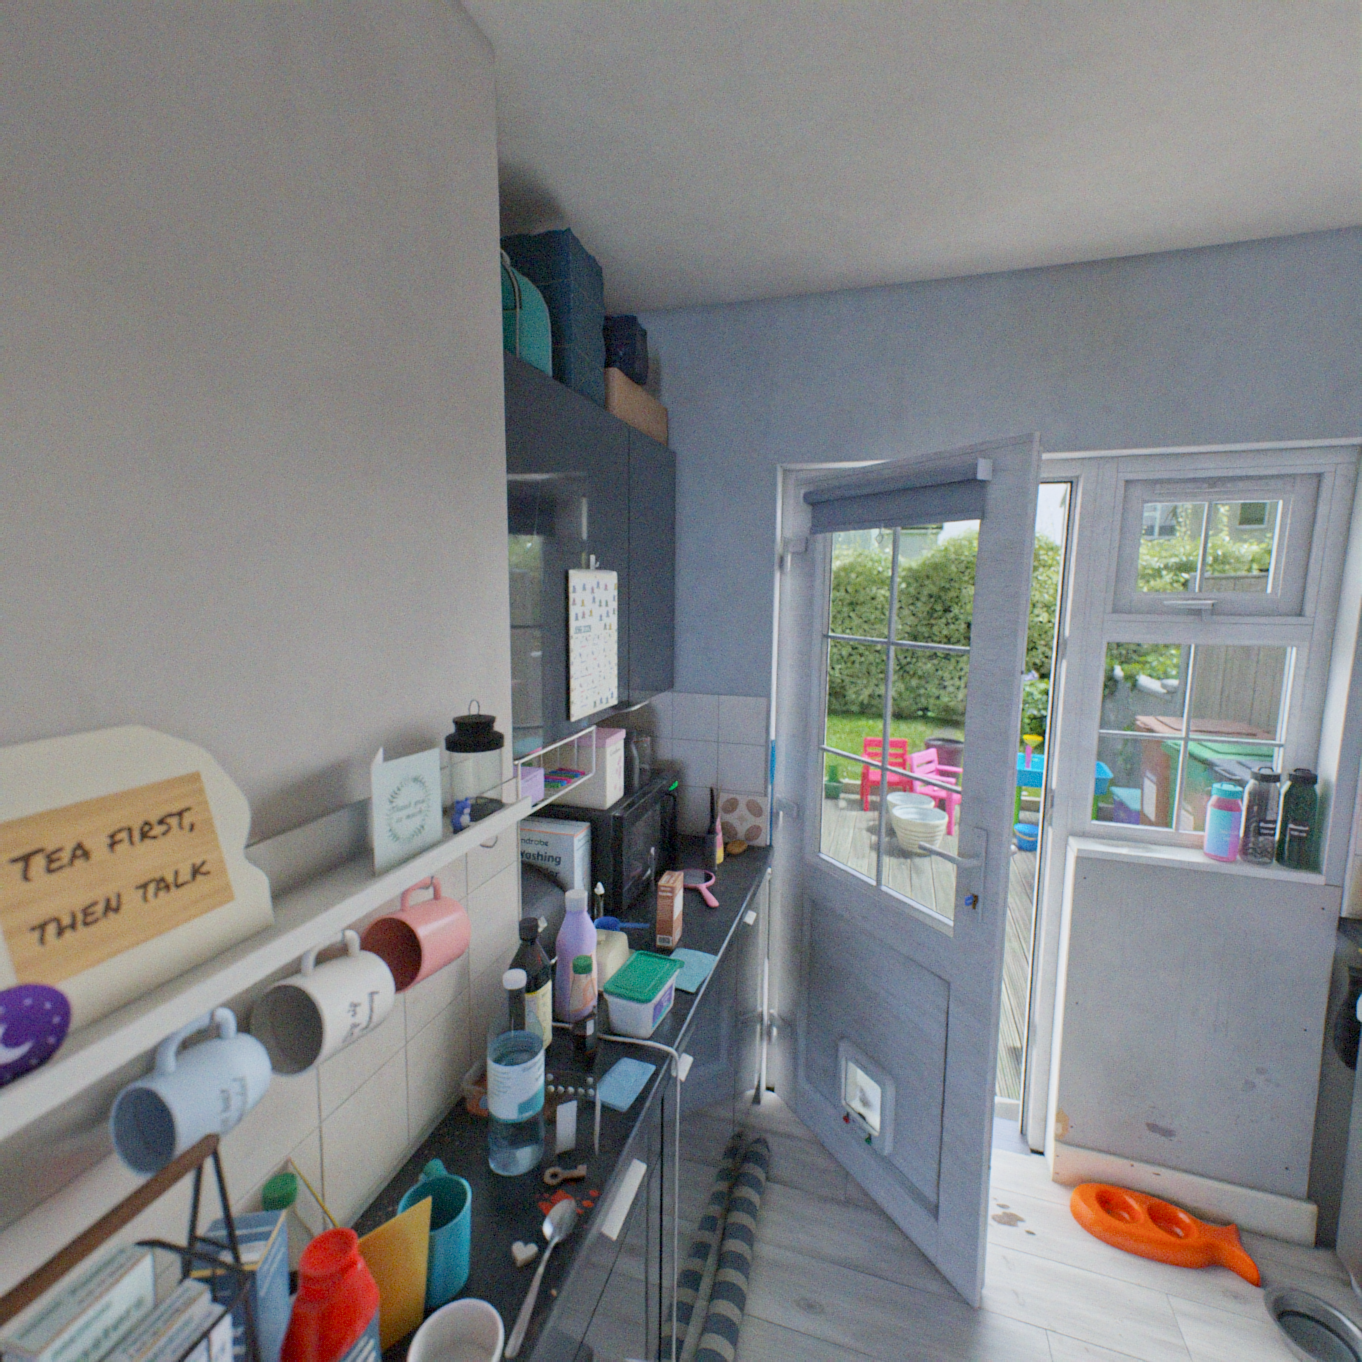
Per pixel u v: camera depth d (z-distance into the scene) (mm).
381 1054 976
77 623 600
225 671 729
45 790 571
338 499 860
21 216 555
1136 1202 2005
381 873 849
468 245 1085
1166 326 1807
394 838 862
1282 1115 1944
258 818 776
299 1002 815
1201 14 1069
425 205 988
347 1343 664
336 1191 912
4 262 546
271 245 760
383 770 840
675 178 1475
